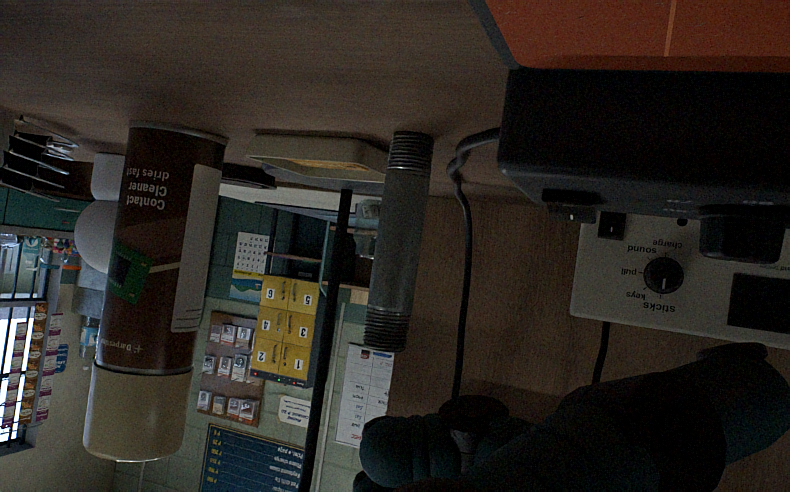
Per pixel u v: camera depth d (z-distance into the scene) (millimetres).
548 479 72
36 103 341
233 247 3675
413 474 116
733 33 109
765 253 149
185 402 369
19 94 320
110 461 3817
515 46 130
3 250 3014
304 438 3440
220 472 3596
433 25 150
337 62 191
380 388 3298
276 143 328
